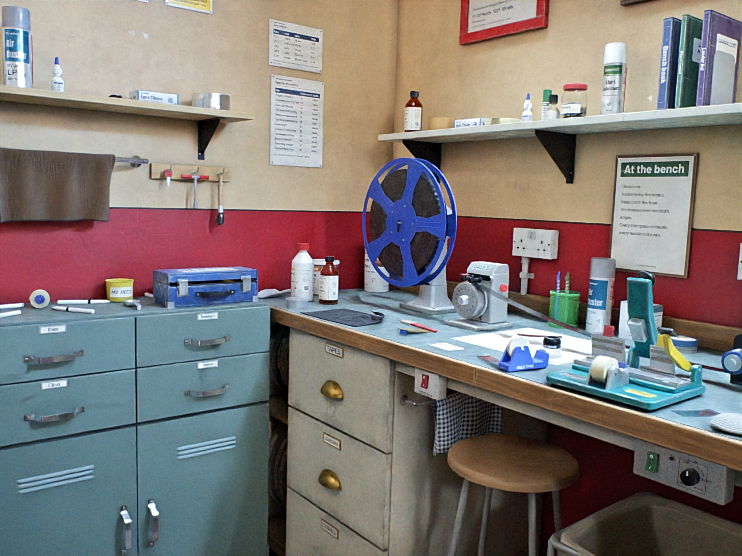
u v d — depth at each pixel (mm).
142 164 2026
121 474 1786
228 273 1969
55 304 1871
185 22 2057
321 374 1900
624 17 1816
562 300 1929
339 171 2463
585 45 1915
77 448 1709
